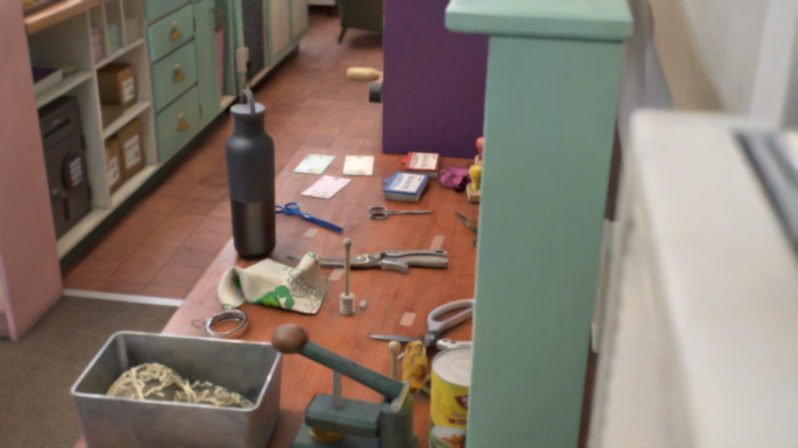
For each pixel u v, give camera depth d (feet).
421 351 3.993
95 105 11.163
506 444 2.967
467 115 6.233
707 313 0.717
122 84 12.174
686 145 1.069
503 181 2.610
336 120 16.286
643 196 0.987
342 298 4.233
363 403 3.351
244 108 4.520
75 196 11.159
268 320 4.208
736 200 0.923
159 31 12.622
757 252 0.816
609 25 2.376
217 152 14.741
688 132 1.111
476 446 2.988
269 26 17.541
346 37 21.916
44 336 9.676
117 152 12.202
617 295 1.268
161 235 11.941
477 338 2.827
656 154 1.040
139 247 11.615
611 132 2.508
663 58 3.792
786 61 1.634
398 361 3.919
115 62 12.567
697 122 1.160
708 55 2.768
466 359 3.338
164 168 13.787
